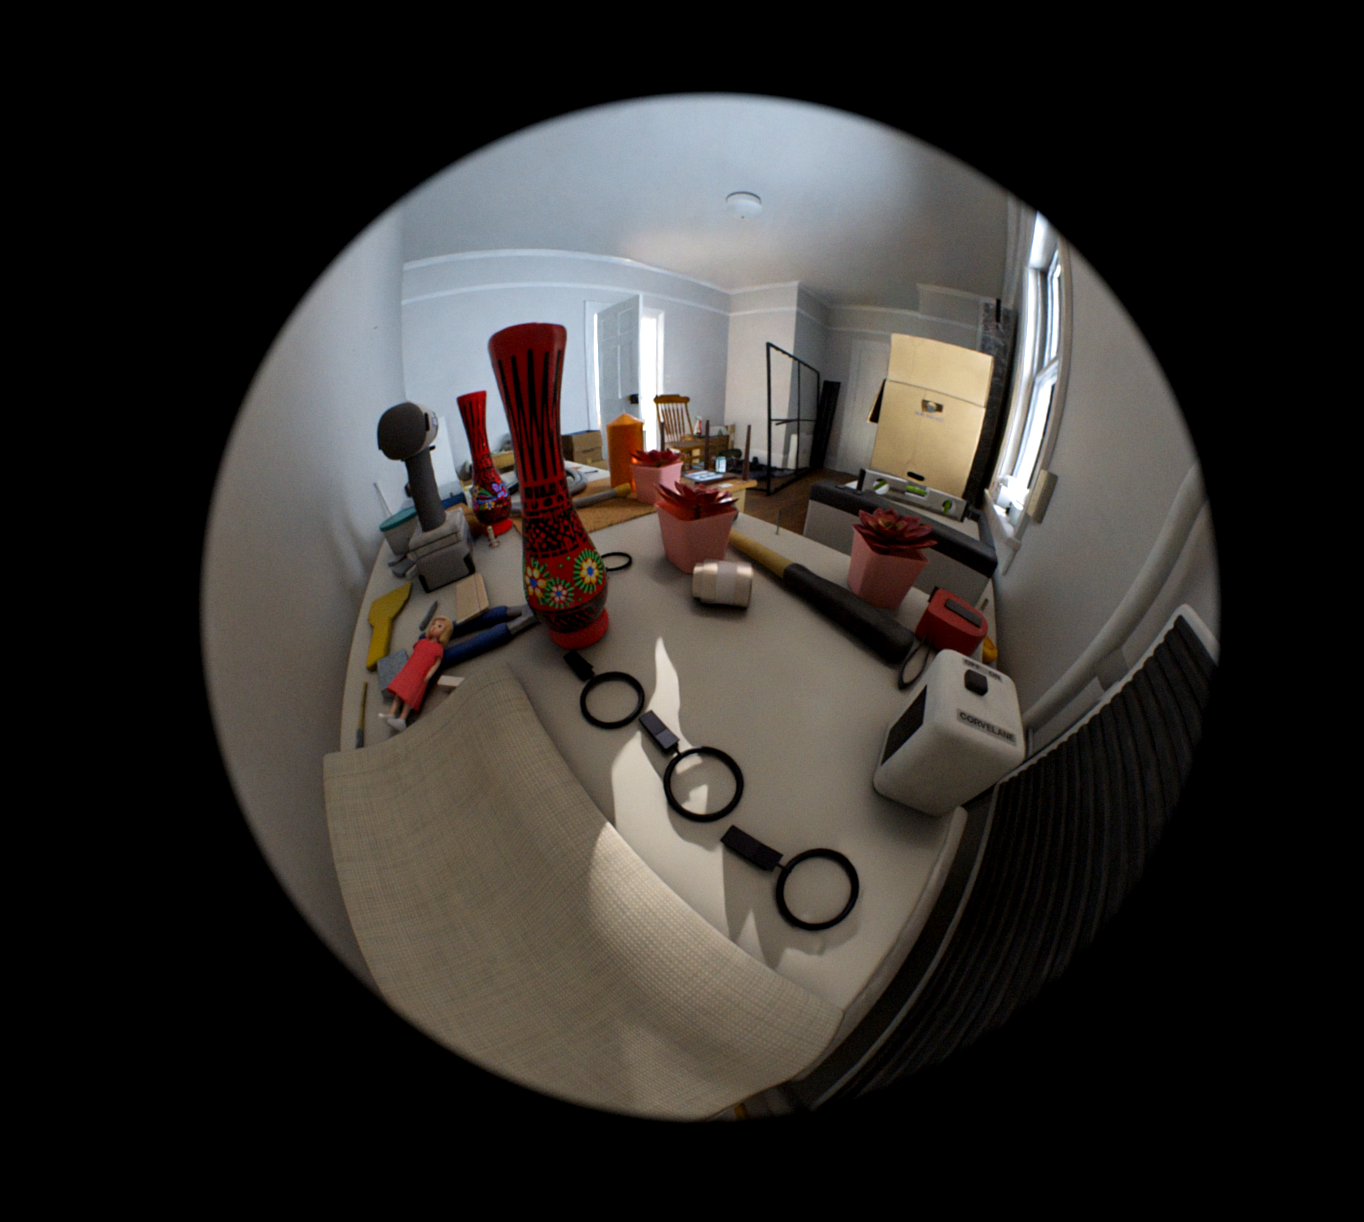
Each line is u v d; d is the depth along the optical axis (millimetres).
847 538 431
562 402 2547
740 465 3385
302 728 90
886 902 95
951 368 854
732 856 125
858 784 155
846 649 247
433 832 98
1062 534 288
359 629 224
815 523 460
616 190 713
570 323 2069
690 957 69
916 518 275
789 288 2502
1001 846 113
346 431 292
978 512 469
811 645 251
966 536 329
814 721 193
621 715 192
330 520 233
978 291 1119
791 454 3918
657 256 1882
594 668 222
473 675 175
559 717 185
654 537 400
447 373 1539
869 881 107
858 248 1298
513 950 63
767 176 605
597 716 190
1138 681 57
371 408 472
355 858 51
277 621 90
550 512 170
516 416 130
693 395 3684
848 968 70
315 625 160
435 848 91
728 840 128
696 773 163
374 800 90
